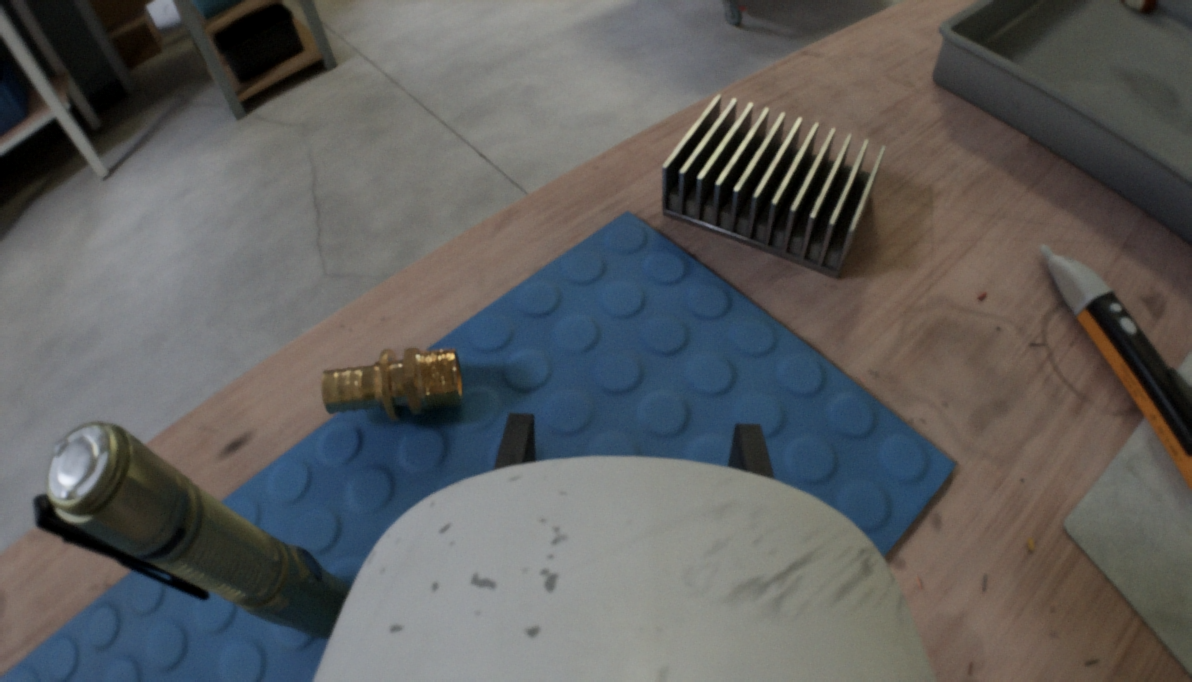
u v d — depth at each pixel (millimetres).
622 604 54
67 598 235
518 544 62
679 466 73
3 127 1645
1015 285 304
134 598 232
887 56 434
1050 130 356
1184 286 296
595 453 263
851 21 2078
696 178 334
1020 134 377
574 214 350
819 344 291
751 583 57
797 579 59
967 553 229
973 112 391
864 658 53
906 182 352
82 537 128
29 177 2004
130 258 1628
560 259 325
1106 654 197
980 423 261
